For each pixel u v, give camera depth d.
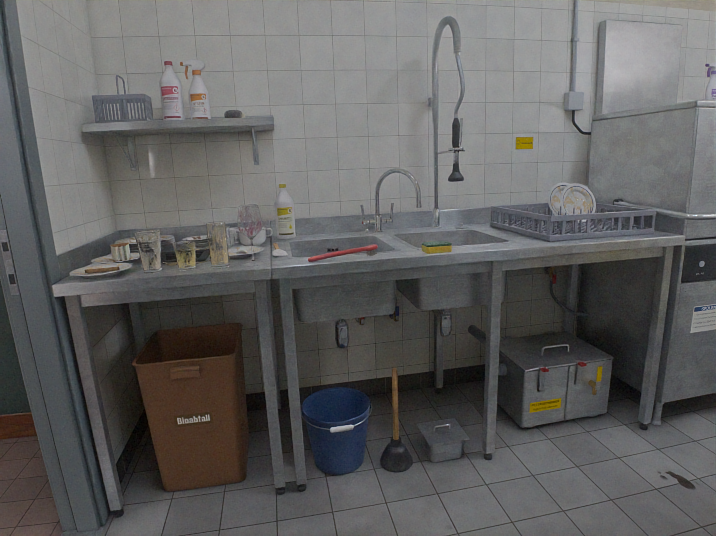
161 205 2.014
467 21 2.093
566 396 2.034
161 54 1.882
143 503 1.662
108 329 1.806
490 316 1.701
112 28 1.825
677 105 1.747
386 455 1.823
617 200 2.088
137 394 2.087
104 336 1.758
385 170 2.173
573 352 2.109
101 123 1.650
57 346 1.377
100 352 1.705
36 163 1.304
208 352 1.969
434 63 2.026
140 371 1.581
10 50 1.194
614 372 2.231
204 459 1.712
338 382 2.367
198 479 1.728
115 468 1.573
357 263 1.520
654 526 1.446
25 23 1.297
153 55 1.877
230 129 1.891
